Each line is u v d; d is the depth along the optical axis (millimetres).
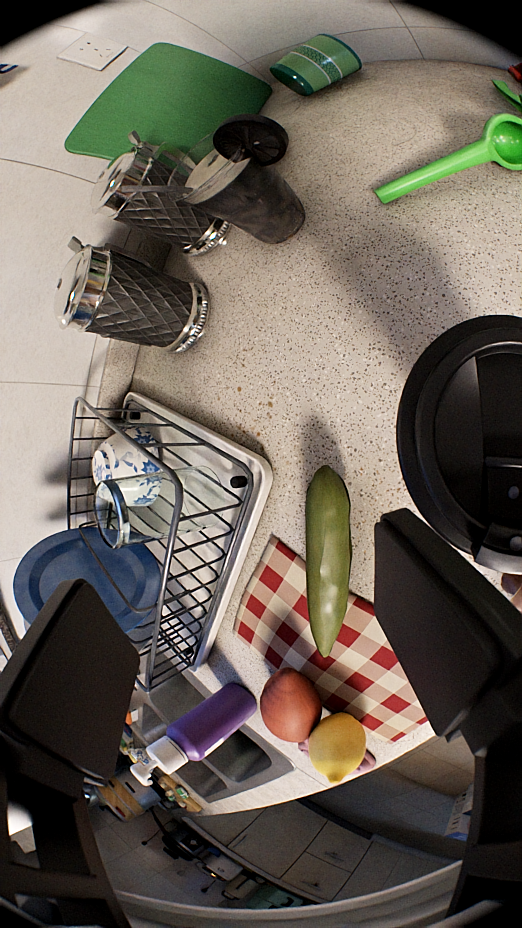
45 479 376
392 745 193
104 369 370
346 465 219
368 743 211
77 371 348
